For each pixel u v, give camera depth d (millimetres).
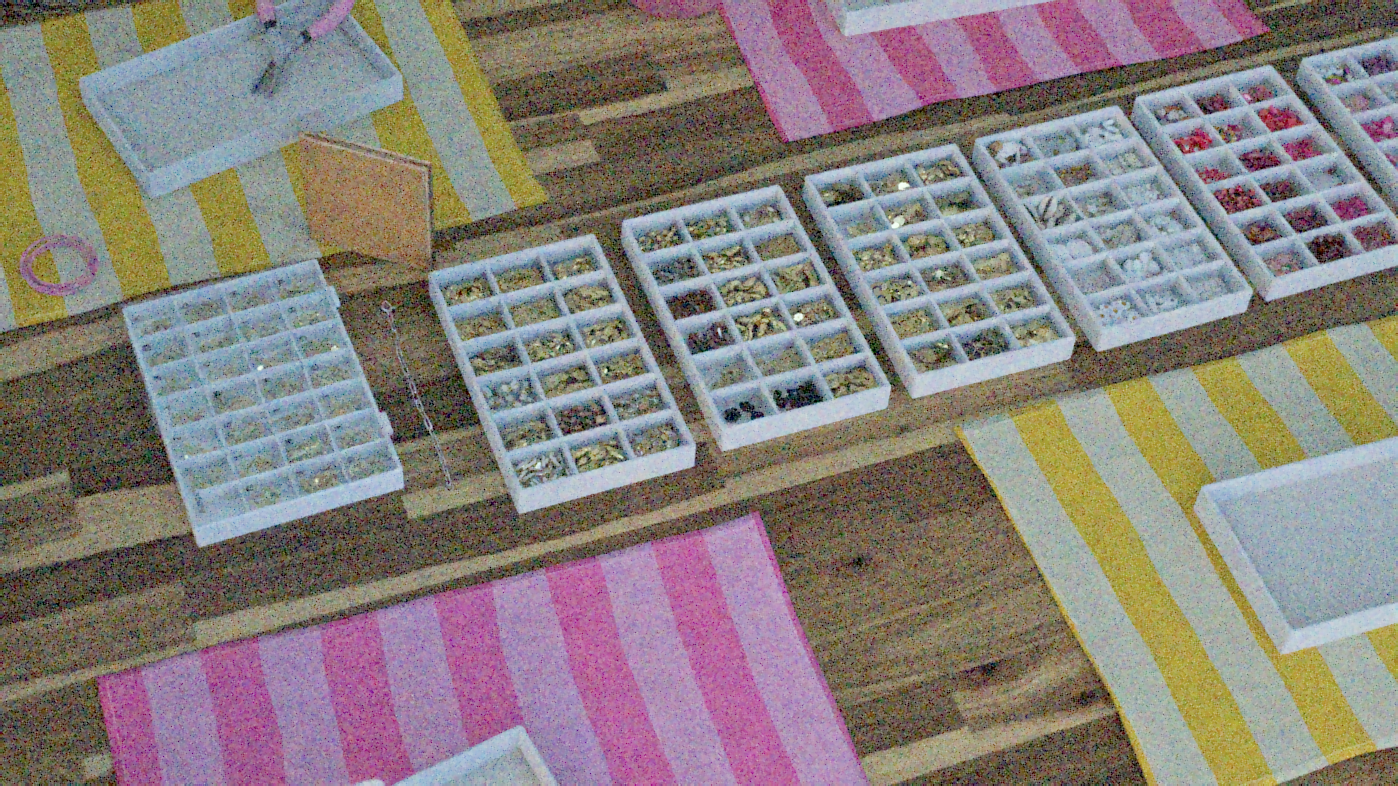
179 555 1374
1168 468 1463
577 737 1301
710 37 1731
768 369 1495
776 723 1314
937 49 1733
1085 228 1589
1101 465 1460
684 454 1428
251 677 1315
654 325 1524
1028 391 1503
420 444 1443
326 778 1274
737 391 1467
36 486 1403
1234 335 1548
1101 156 1649
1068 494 1443
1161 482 1455
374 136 1633
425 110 1655
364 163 1476
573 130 1651
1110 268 1567
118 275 1525
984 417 1485
